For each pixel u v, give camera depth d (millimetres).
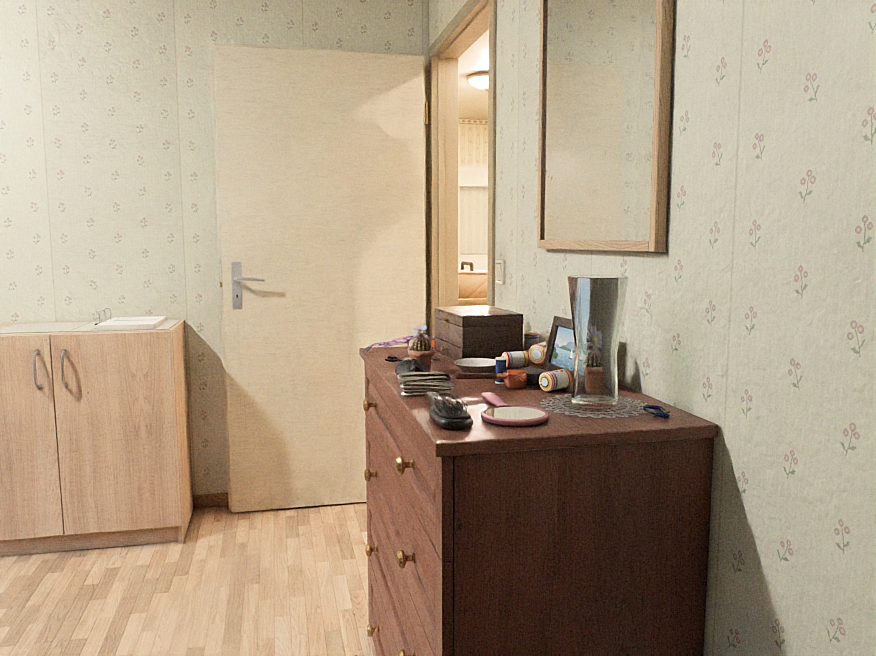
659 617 1232
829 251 951
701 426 1191
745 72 1108
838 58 925
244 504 3214
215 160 3038
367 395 2016
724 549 1198
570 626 1195
